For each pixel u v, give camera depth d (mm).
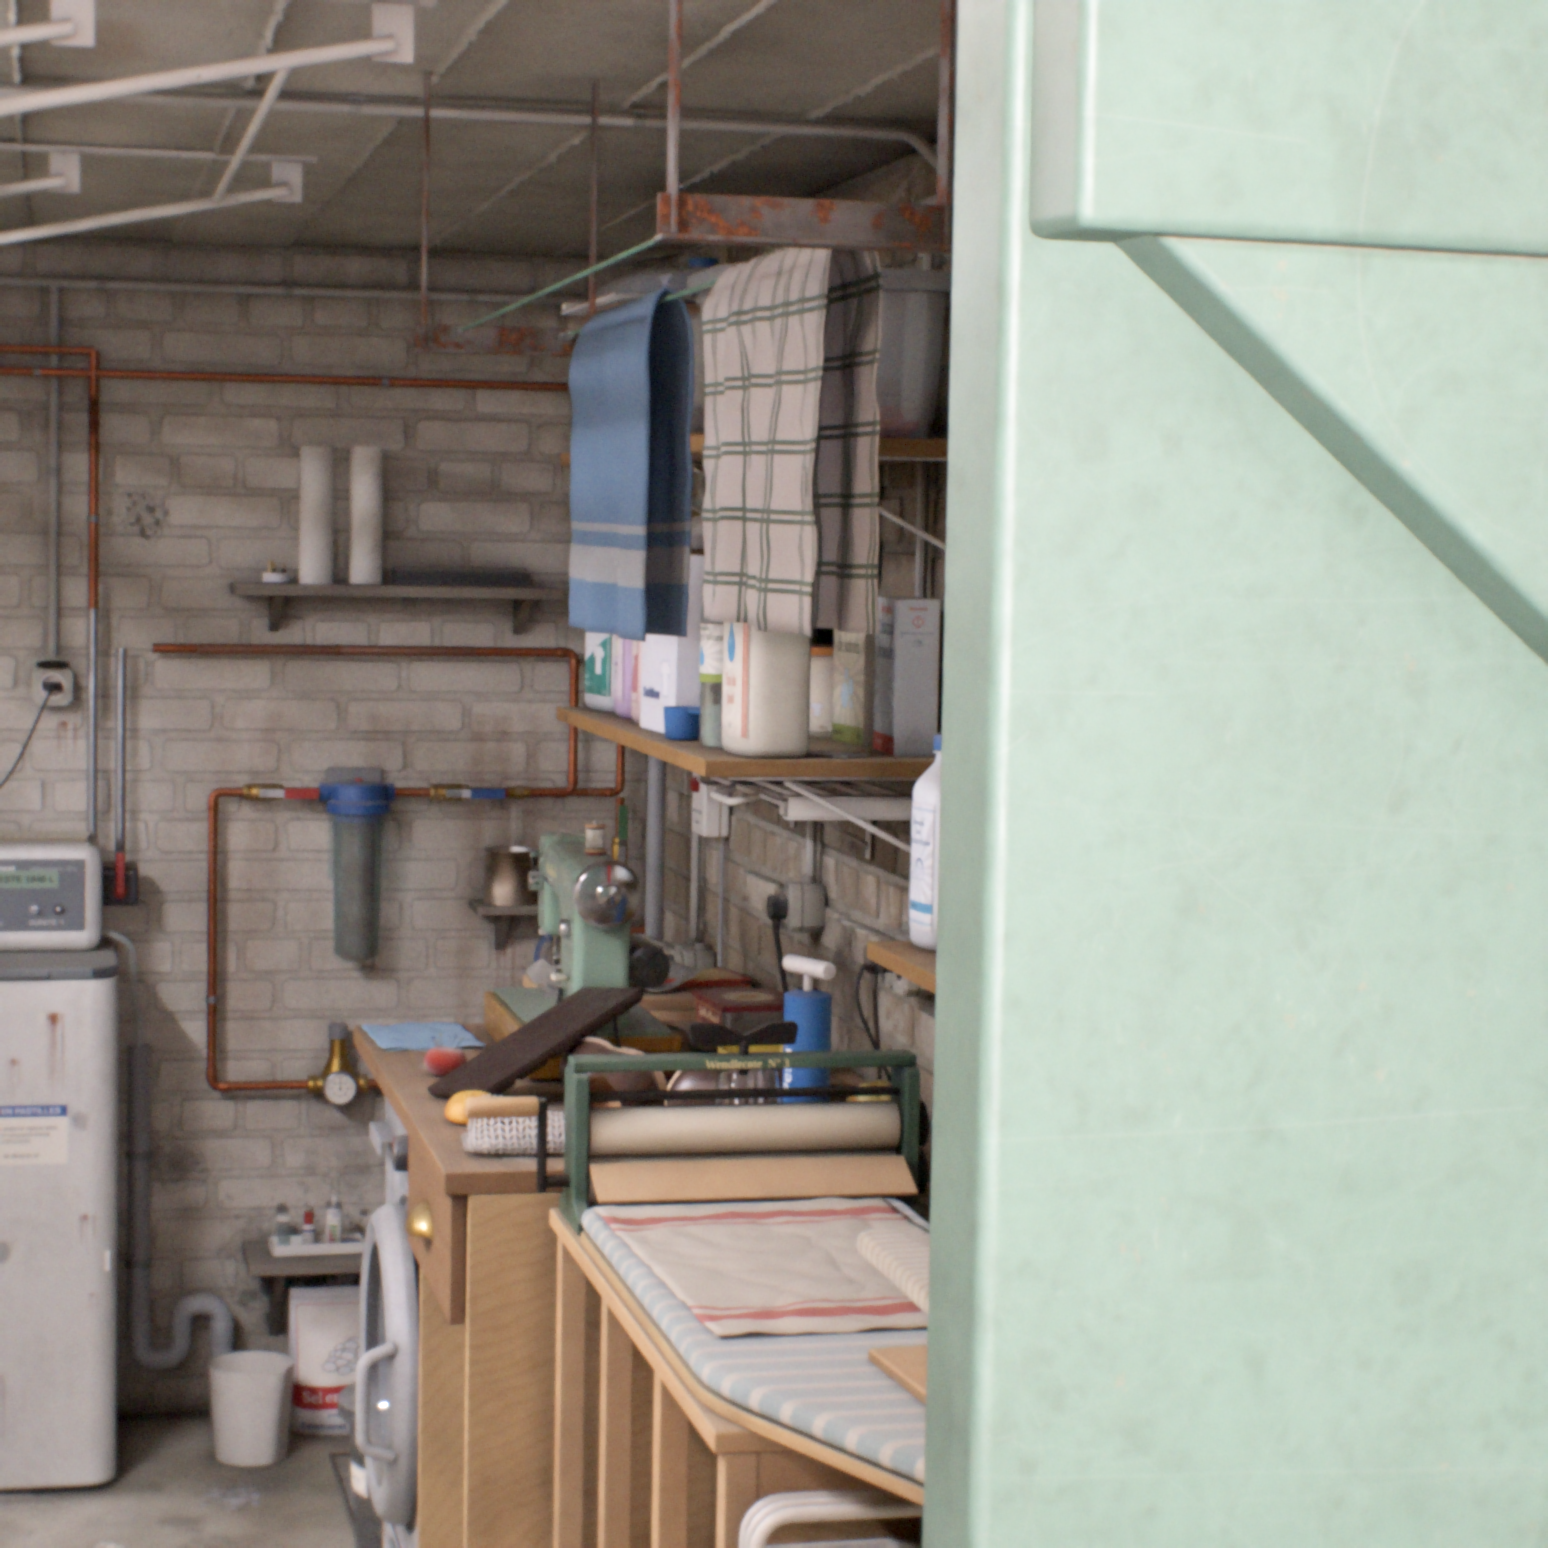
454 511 5826
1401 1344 587
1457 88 545
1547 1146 594
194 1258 5825
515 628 5840
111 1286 5336
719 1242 3300
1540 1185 594
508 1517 3700
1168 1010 567
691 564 4069
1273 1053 574
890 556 4265
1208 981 569
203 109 3856
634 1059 3567
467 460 5828
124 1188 5782
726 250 5300
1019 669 553
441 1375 4141
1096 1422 569
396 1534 4747
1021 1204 561
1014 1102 559
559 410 5858
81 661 5694
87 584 5686
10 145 4214
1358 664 574
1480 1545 596
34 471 5650
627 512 2996
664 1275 3144
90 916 5443
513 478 5847
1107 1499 571
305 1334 5714
